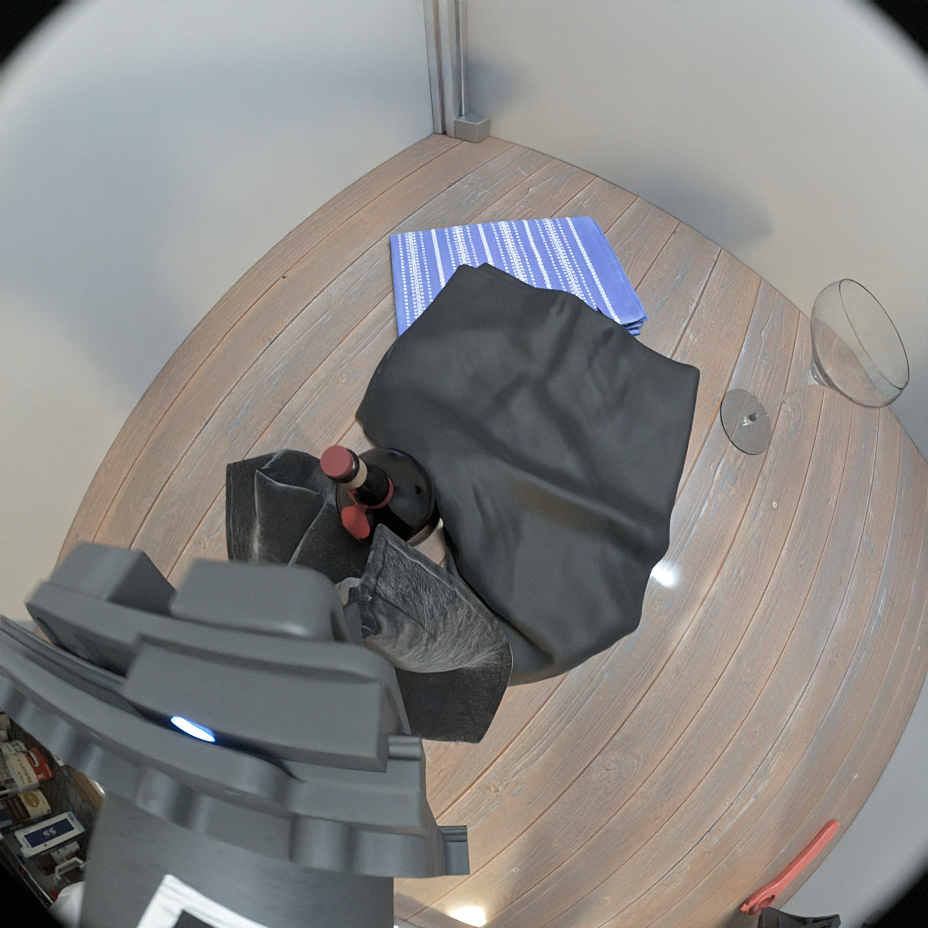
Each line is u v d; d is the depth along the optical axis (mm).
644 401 322
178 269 294
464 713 254
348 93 294
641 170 368
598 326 322
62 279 176
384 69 296
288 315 359
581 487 287
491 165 422
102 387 281
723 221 352
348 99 302
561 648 250
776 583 279
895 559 272
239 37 145
